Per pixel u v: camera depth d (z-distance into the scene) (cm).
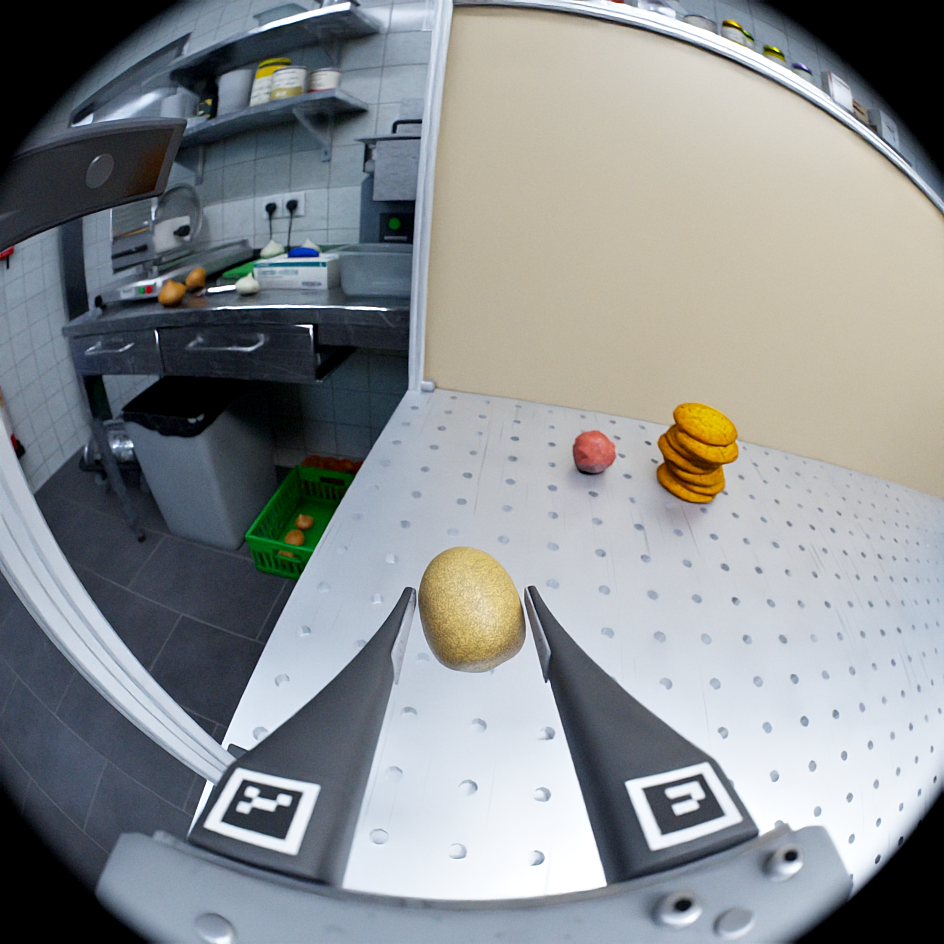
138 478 166.2
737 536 47.1
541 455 57.5
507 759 26.2
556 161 47.6
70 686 80.3
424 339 66.1
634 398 67.1
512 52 37.3
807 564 43.3
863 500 56.8
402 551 41.9
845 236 41.6
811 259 46.4
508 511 49.3
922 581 39.5
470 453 57.4
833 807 18.0
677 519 49.0
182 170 106.6
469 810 22.9
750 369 60.1
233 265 116.3
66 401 163.2
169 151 7.6
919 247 34.7
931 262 34.8
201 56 58.9
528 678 31.8
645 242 52.4
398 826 21.4
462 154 48.6
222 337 81.7
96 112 87.5
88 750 66.7
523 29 34.3
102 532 135.7
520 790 24.2
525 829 21.8
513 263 57.6
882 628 33.6
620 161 45.9
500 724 28.5
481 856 20.1
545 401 69.9
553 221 53.1
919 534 49.6
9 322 102.7
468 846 20.6
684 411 50.6
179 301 82.7
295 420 168.9
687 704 29.6
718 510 51.0
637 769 6.3
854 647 32.2
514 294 60.4
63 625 7.7
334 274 86.8
